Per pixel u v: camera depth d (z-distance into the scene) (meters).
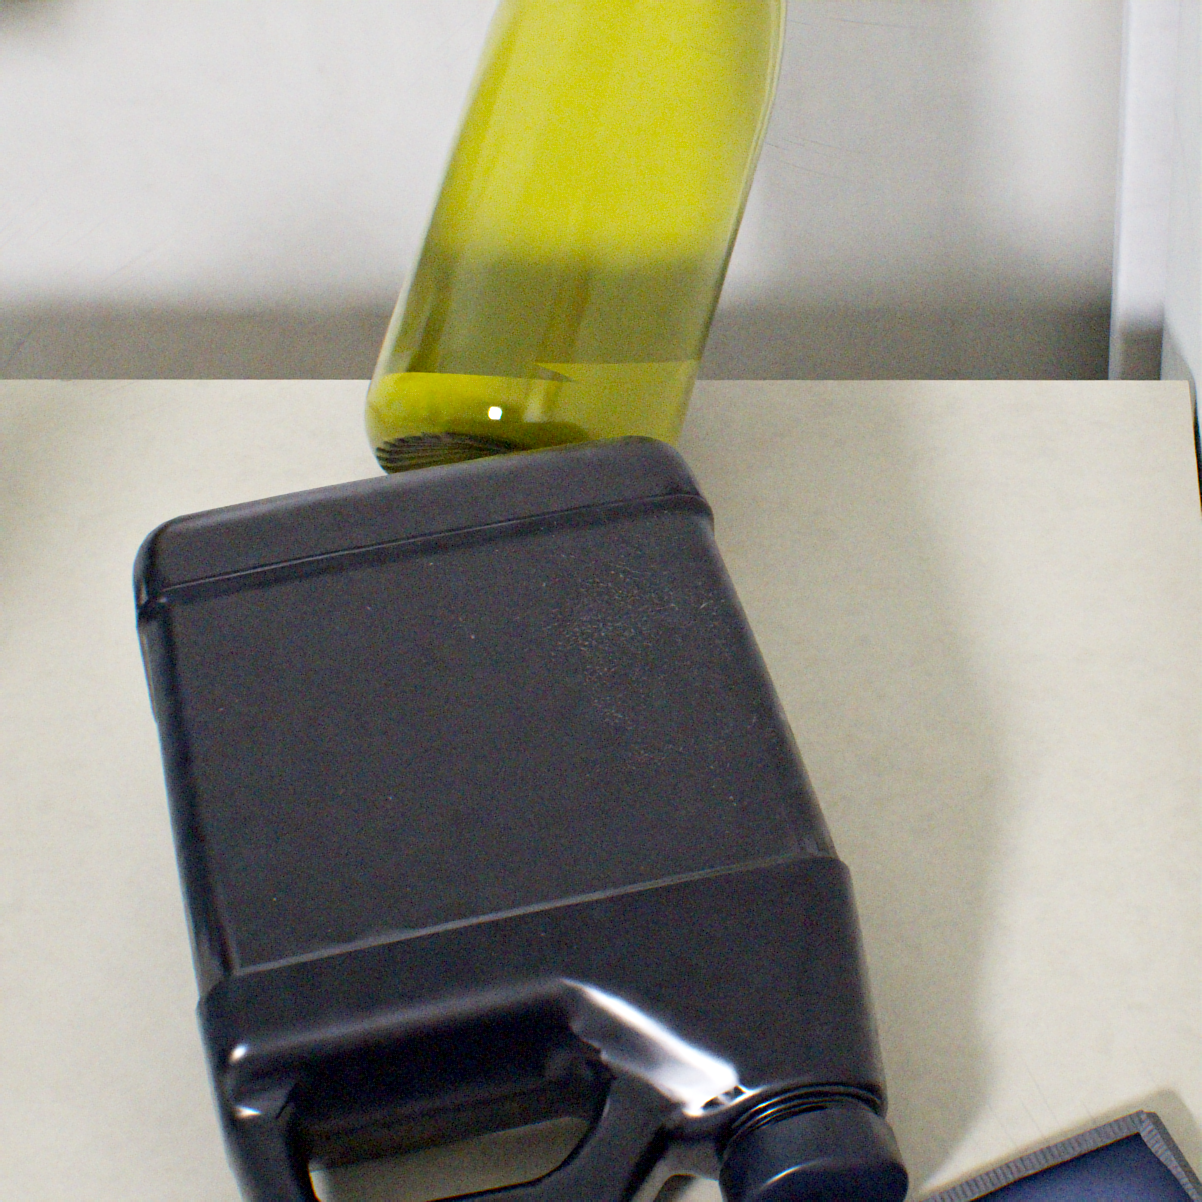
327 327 1.106
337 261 1.090
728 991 0.670
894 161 1.070
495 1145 0.700
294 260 1.089
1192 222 0.917
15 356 1.111
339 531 0.745
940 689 0.809
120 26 1.036
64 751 0.796
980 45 1.044
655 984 0.669
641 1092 0.666
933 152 1.068
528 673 0.718
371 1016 0.661
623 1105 0.664
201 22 1.035
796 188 1.075
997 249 1.091
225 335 1.107
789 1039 0.666
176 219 1.079
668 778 0.700
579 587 0.736
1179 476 0.872
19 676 0.817
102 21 1.034
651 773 0.701
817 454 0.882
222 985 0.663
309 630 0.726
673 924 0.676
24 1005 0.733
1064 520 0.859
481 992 0.666
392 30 1.038
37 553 0.854
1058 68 1.050
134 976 0.739
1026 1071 0.714
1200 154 0.890
